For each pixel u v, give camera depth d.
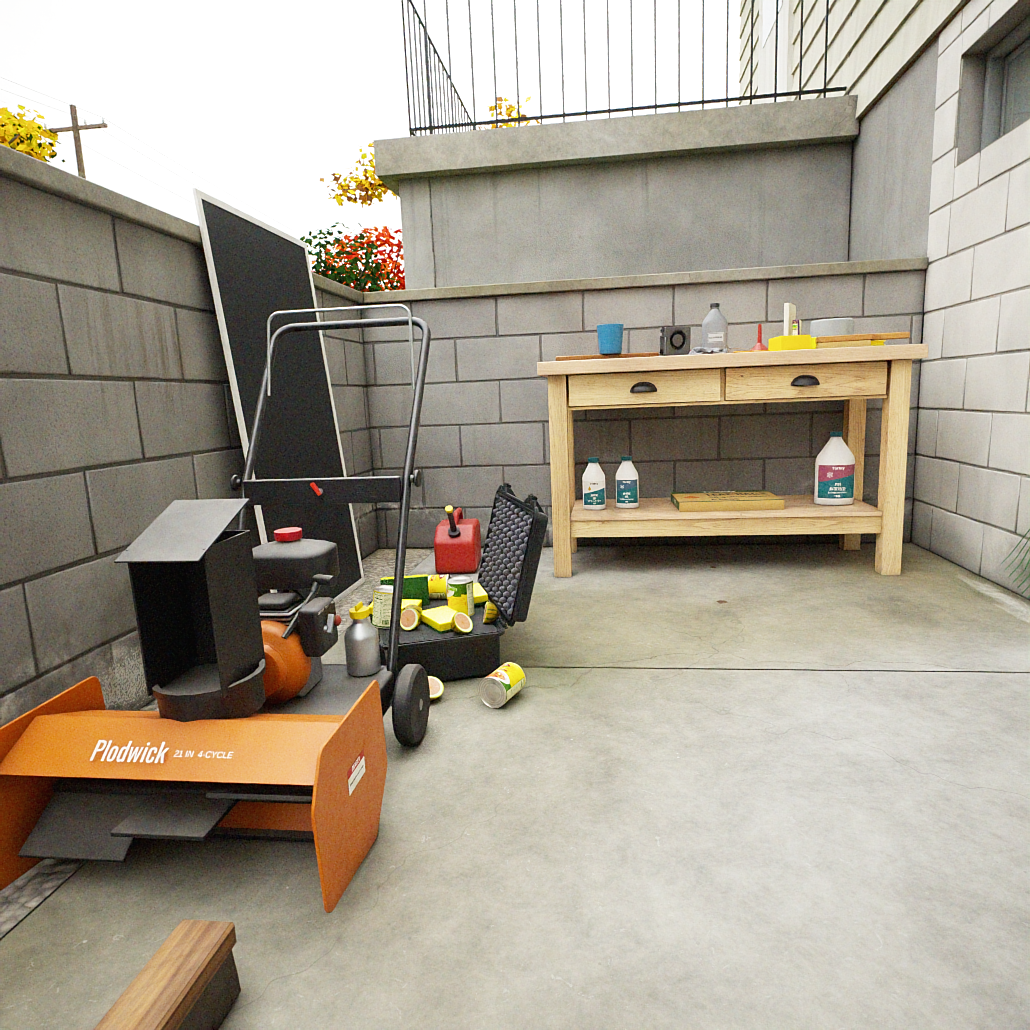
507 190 4.046
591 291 3.120
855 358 2.461
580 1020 0.808
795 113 3.691
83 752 1.044
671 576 2.728
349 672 1.450
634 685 1.726
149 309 1.762
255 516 2.268
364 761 1.101
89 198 1.529
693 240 3.964
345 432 3.065
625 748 1.422
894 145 3.245
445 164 3.962
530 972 0.878
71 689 1.182
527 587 1.798
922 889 0.994
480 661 1.798
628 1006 0.824
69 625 1.484
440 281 4.185
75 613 1.501
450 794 1.282
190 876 1.086
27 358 1.389
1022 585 2.285
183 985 0.752
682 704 1.611
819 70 4.293
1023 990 0.823
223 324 1.989
